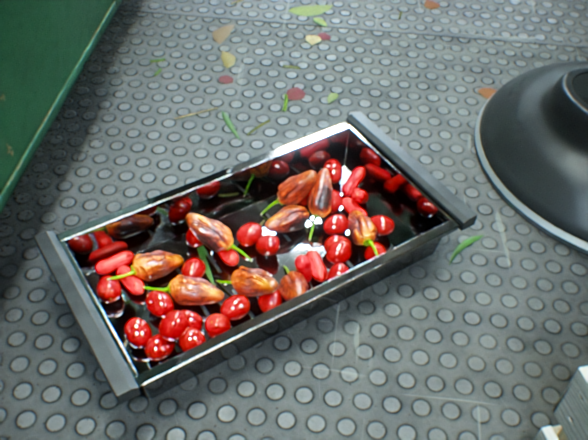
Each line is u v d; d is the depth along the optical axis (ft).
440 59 3.663
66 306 2.469
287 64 3.588
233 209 2.808
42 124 2.535
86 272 2.565
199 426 2.162
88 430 2.142
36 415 2.172
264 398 2.237
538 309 2.522
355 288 2.509
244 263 2.630
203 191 2.662
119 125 3.196
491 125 3.099
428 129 3.243
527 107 3.022
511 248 2.729
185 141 3.129
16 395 2.219
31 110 2.447
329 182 2.716
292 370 2.313
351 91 3.437
